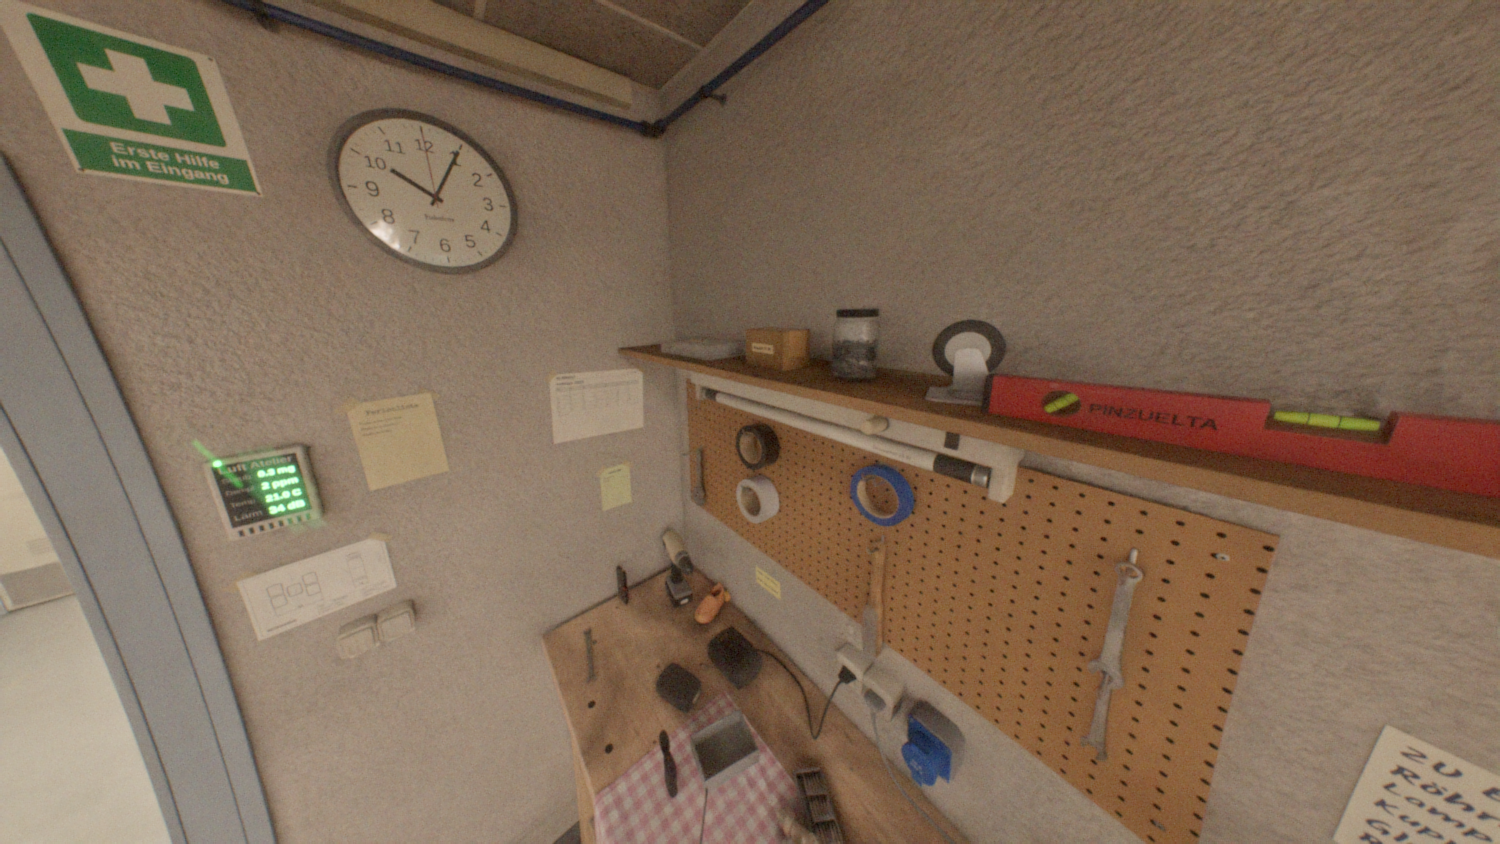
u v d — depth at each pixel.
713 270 1.100
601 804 0.805
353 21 0.788
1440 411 0.361
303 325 0.805
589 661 1.102
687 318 1.249
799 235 0.838
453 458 0.996
